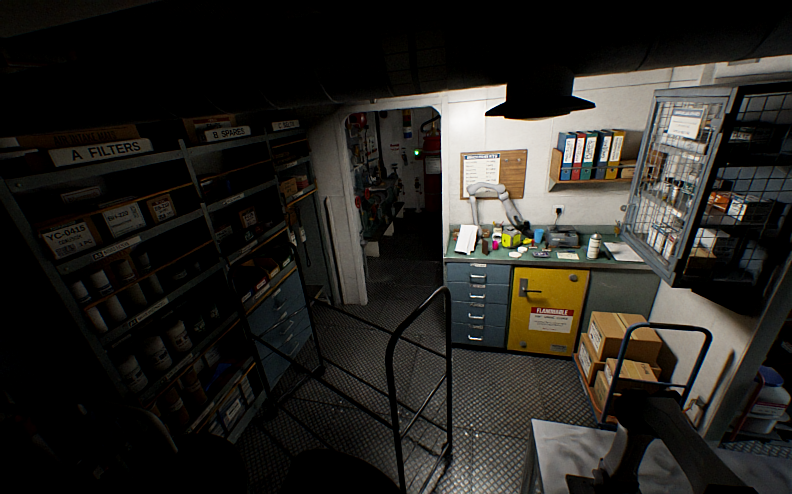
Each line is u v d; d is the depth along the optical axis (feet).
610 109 7.251
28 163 3.622
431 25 1.332
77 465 3.798
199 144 6.008
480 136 8.196
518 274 7.673
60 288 3.837
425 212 20.760
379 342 9.694
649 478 3.113
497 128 8.015
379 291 12.373
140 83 1.804
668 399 2.216
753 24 1.106
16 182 3.444
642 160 5.745
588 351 7.055
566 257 7.353
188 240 6.291
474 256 7.828
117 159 4.559
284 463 6.573
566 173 7.356
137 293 4.832
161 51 1.751
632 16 1.160
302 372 8.849
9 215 3.403
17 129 2.305
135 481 3.402
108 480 3.555
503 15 1.257
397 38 1.380
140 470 3.673
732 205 4.518
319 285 11.161
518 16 1.244
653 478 3.110
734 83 4.621
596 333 6.880
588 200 8.175
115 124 2.154
